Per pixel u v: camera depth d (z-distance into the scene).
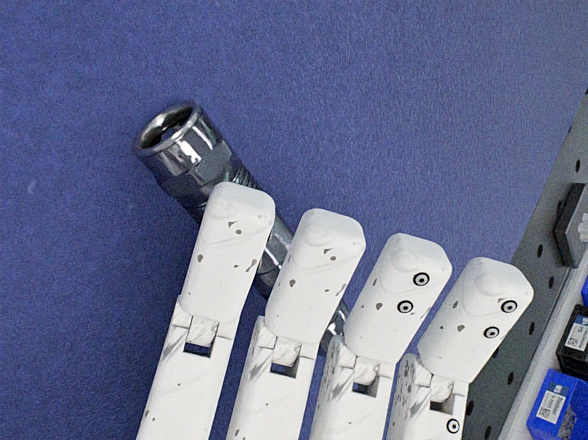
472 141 0.320
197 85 0.178
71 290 0.157
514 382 0.437
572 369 1.174
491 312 0.108
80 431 0.165
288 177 0.214
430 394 0.119
